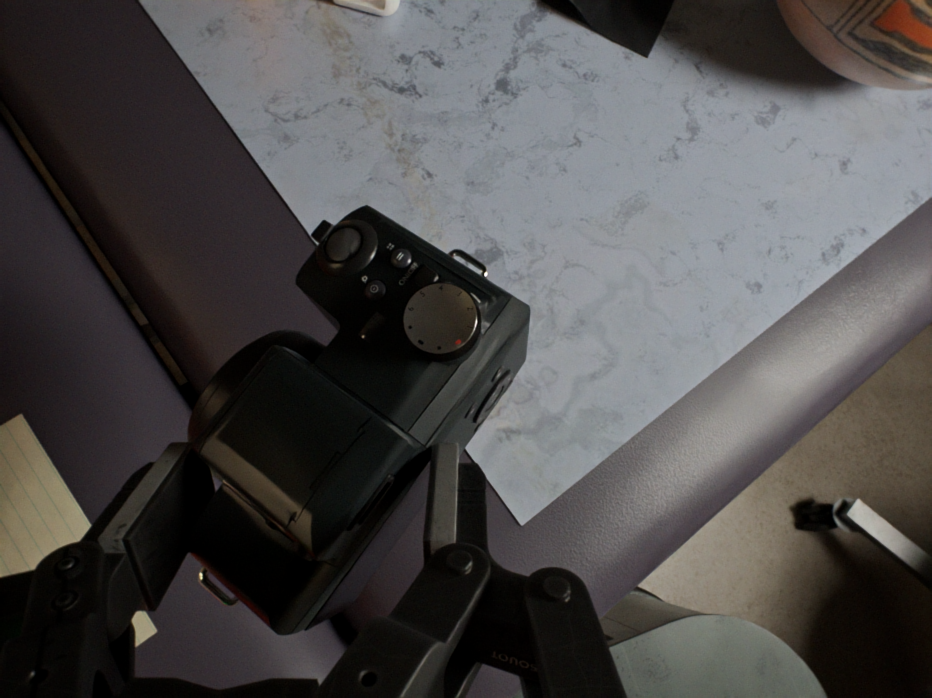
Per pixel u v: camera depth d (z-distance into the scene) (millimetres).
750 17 424
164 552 138
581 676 96
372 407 152
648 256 362
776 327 362
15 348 304
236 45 364
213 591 151
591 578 314
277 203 341
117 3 362
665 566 913
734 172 387
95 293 335
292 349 168
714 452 340
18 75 352
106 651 106
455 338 141
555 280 350
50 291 320
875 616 935
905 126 416
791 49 421
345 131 358
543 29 397
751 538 942
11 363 302
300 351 168
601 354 341
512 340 158
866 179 399
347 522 136
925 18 322
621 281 355
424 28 385
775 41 421
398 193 351
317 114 358
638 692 580
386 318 151
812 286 372
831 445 1002
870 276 383
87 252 354
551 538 312
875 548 965
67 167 347
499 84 381
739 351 355
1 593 117
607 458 327
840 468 993
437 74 377
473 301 143
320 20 376
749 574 927
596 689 94
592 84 391
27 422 294
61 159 348
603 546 317
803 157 397
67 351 311
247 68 360
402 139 361
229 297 326
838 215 388
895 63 345
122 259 340
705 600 908
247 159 346
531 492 315
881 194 398
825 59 374
